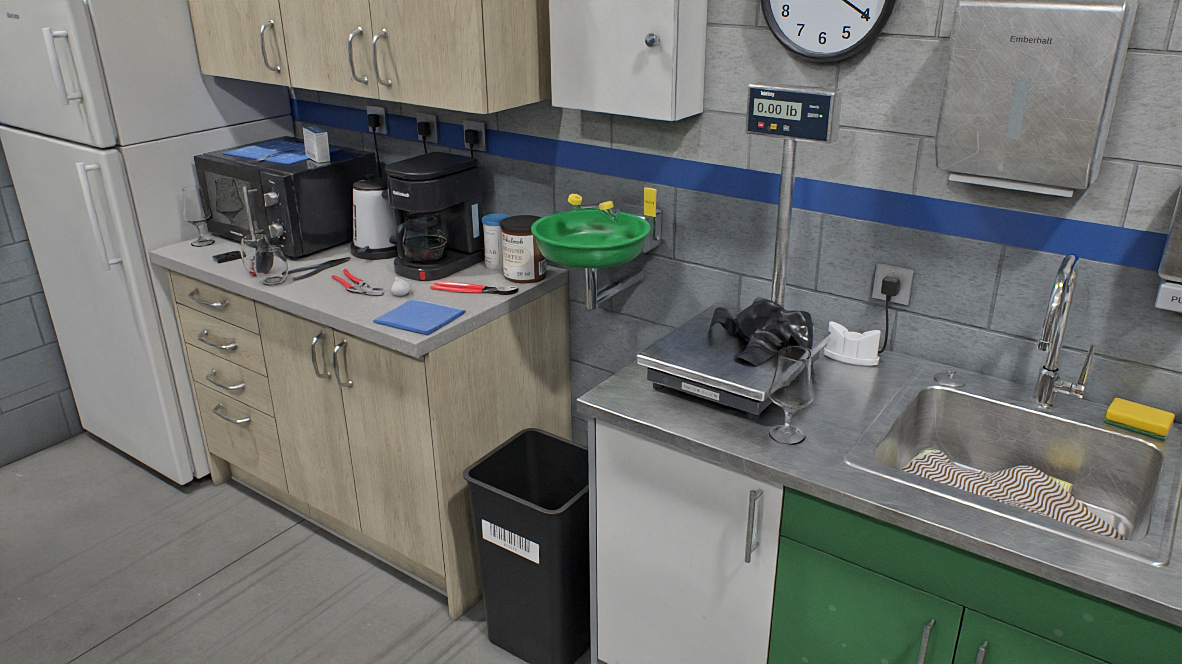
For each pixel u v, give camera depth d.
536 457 2.487
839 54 1.897
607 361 2.656
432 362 2.224
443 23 2.141
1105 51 1.541
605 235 2.345
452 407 2.329
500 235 2.578
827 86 1.982
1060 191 1.705
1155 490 1.587
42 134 2.858
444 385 2.282
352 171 2.786
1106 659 1.444
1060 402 1.871
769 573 1.802
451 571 2.493
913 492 1.581
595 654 2.228
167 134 2.779
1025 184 1.739
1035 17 1.585
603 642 2.192
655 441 1.861
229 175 2.741
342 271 2.618
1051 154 1.645
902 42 1.857
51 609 2.615
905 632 1.656
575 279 2.619
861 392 1.921
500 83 2.190
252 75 2.650
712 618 1.941
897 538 1.597
